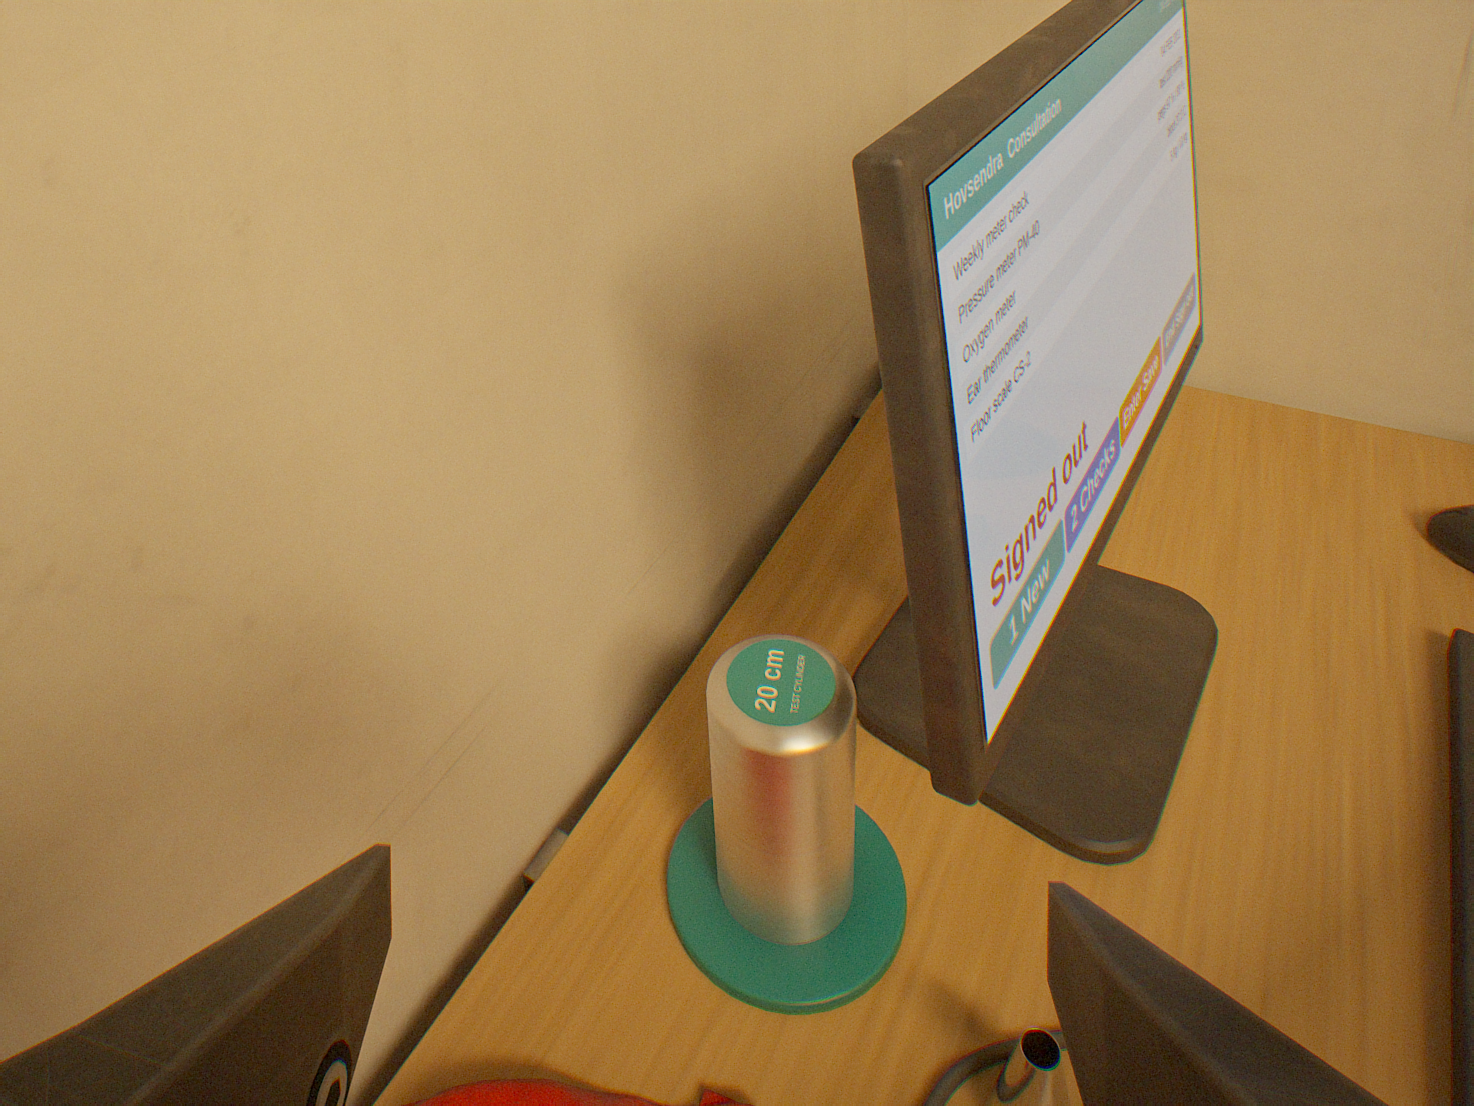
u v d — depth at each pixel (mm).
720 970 422
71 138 274
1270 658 548
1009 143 366
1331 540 623
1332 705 515
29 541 274
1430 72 656
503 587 464
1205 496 675
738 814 413
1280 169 727
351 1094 411
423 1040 412
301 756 368
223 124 314
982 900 446
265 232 332
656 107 528
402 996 434
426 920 442
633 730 588
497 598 461
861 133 788
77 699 290
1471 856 417
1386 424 736
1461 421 706
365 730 396
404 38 375
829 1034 401
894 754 522
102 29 278
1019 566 384
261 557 344
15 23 257
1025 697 398
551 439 483
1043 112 393
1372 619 563
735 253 625
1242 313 773
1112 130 464
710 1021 410
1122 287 481
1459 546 588
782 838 406
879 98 814
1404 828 450
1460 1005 368
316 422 359
